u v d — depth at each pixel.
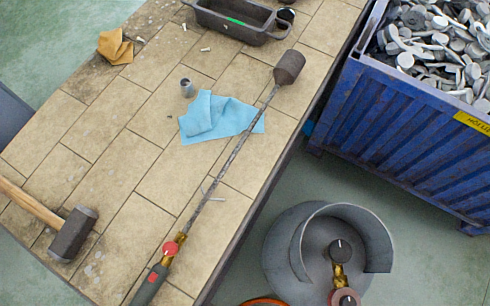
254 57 0.787
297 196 1.199
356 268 0.673
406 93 0.715
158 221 0.607
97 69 0.767
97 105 0.719
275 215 1.166
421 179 1.023
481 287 1.047
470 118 0.663
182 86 0.691
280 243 0.723
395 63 1.010
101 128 0.693
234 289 1.053
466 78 0.943
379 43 1.058
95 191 0.630
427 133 0.802
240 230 0.612
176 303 0.542
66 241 0.542
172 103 0.725
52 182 0.636
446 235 1.135
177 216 0.611
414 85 0.684
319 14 0.857
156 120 0.705
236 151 0.628
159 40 0.809
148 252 0.581
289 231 0.723
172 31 0.823
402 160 1.001
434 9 1.083
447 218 1.164
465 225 1.108
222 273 0.930
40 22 1.600
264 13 0.790
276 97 0.736
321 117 0.996
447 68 0.997
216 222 0.607
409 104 0.753
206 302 0.893
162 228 0.601
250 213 0.627
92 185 0.635
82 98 0.729
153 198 0.626
